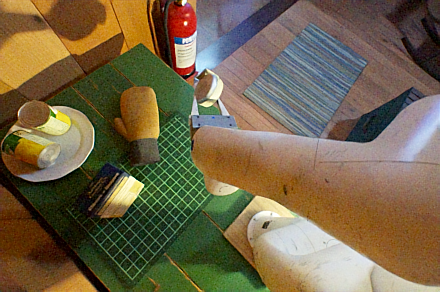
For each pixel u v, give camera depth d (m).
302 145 0.200
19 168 0.579
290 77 1.826
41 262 0.461
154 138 0.649
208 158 0.278
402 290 0.202
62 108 0.653
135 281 0.542
